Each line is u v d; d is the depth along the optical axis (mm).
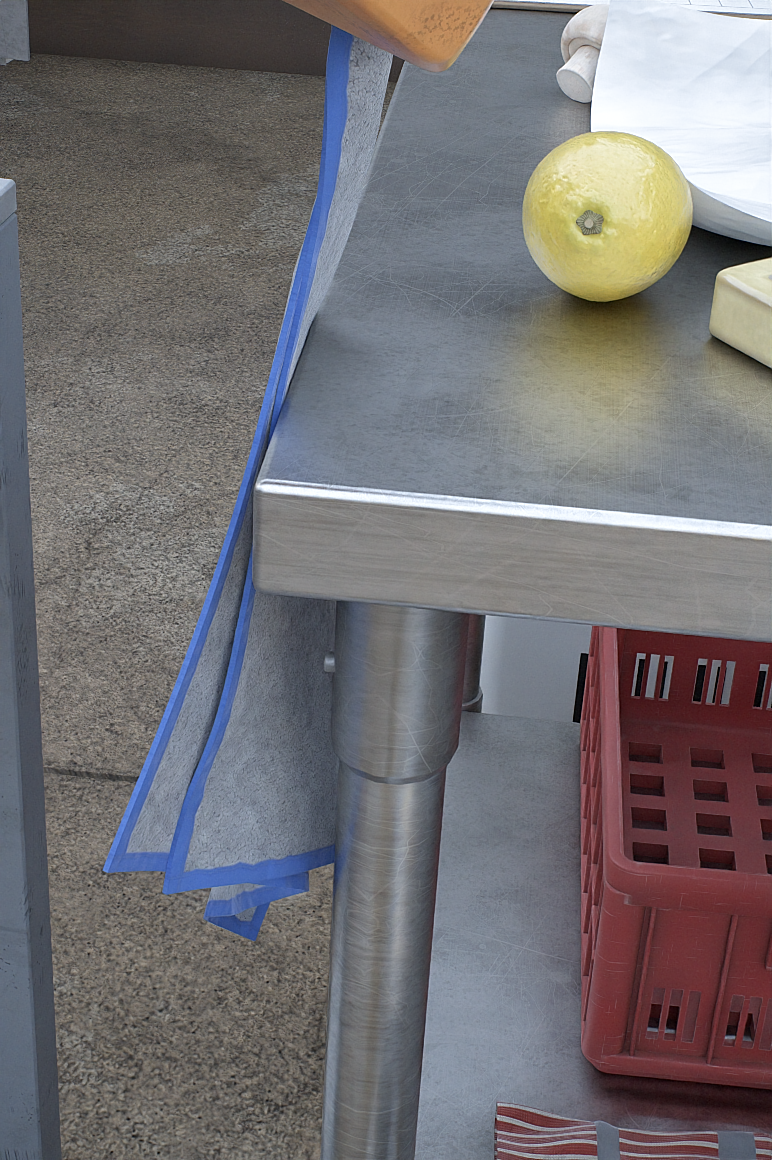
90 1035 1563
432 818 678
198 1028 1576
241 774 679
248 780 683
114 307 2866
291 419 618
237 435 2518
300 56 3953
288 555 590
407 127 890
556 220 679
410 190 815
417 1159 1152
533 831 1433
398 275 730
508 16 1076
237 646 645
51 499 2342
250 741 679
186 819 659
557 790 1478
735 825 1431
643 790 1484
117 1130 1477
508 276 735
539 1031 1251
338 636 645
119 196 3284
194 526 2302
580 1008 1271
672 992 1272
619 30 914
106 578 2187
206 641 632
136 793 628
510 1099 1198
